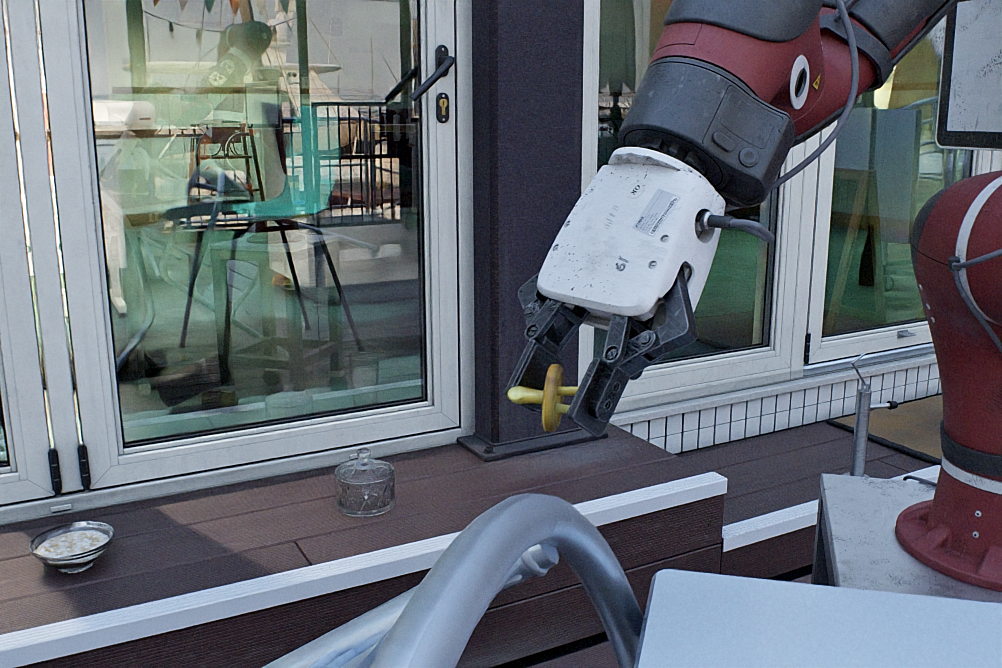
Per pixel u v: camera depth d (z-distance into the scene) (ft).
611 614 1.979
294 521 5.730
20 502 5.712
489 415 6.936
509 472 6.533
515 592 5.697
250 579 4.995
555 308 1.927
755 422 8.568
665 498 6.129
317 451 6.768
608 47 27.007
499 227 6.582
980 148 2.860
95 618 4.557
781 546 6.825
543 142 6.619
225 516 5.805
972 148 2.893
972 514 2.821
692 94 1.851
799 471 7.732
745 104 1.872
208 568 5.115
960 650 1.717
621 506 5.955
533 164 6.615
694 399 8.222
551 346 1.948
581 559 1.821
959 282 2.468
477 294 6.893
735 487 7.405
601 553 1.855
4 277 5.392
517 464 6.685
